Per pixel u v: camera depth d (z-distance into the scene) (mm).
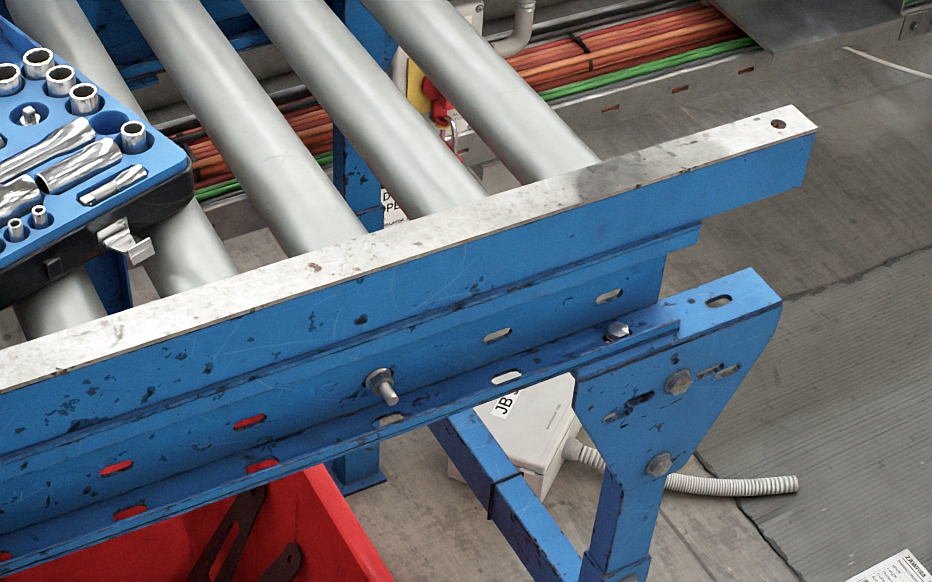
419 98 1471
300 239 884
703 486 1743
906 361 1938
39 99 898
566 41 1752
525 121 969
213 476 862
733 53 1782
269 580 1464
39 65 908
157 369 761
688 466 1793
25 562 802
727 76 1748
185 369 772
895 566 1683
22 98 898
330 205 894
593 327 972
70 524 828
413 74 1446
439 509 1725
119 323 753
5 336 1887
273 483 1468
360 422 900
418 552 1677
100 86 971
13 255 796
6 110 888
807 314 1998
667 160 879
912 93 2417
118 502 843
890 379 1911
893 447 1823
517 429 1719
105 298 1463
